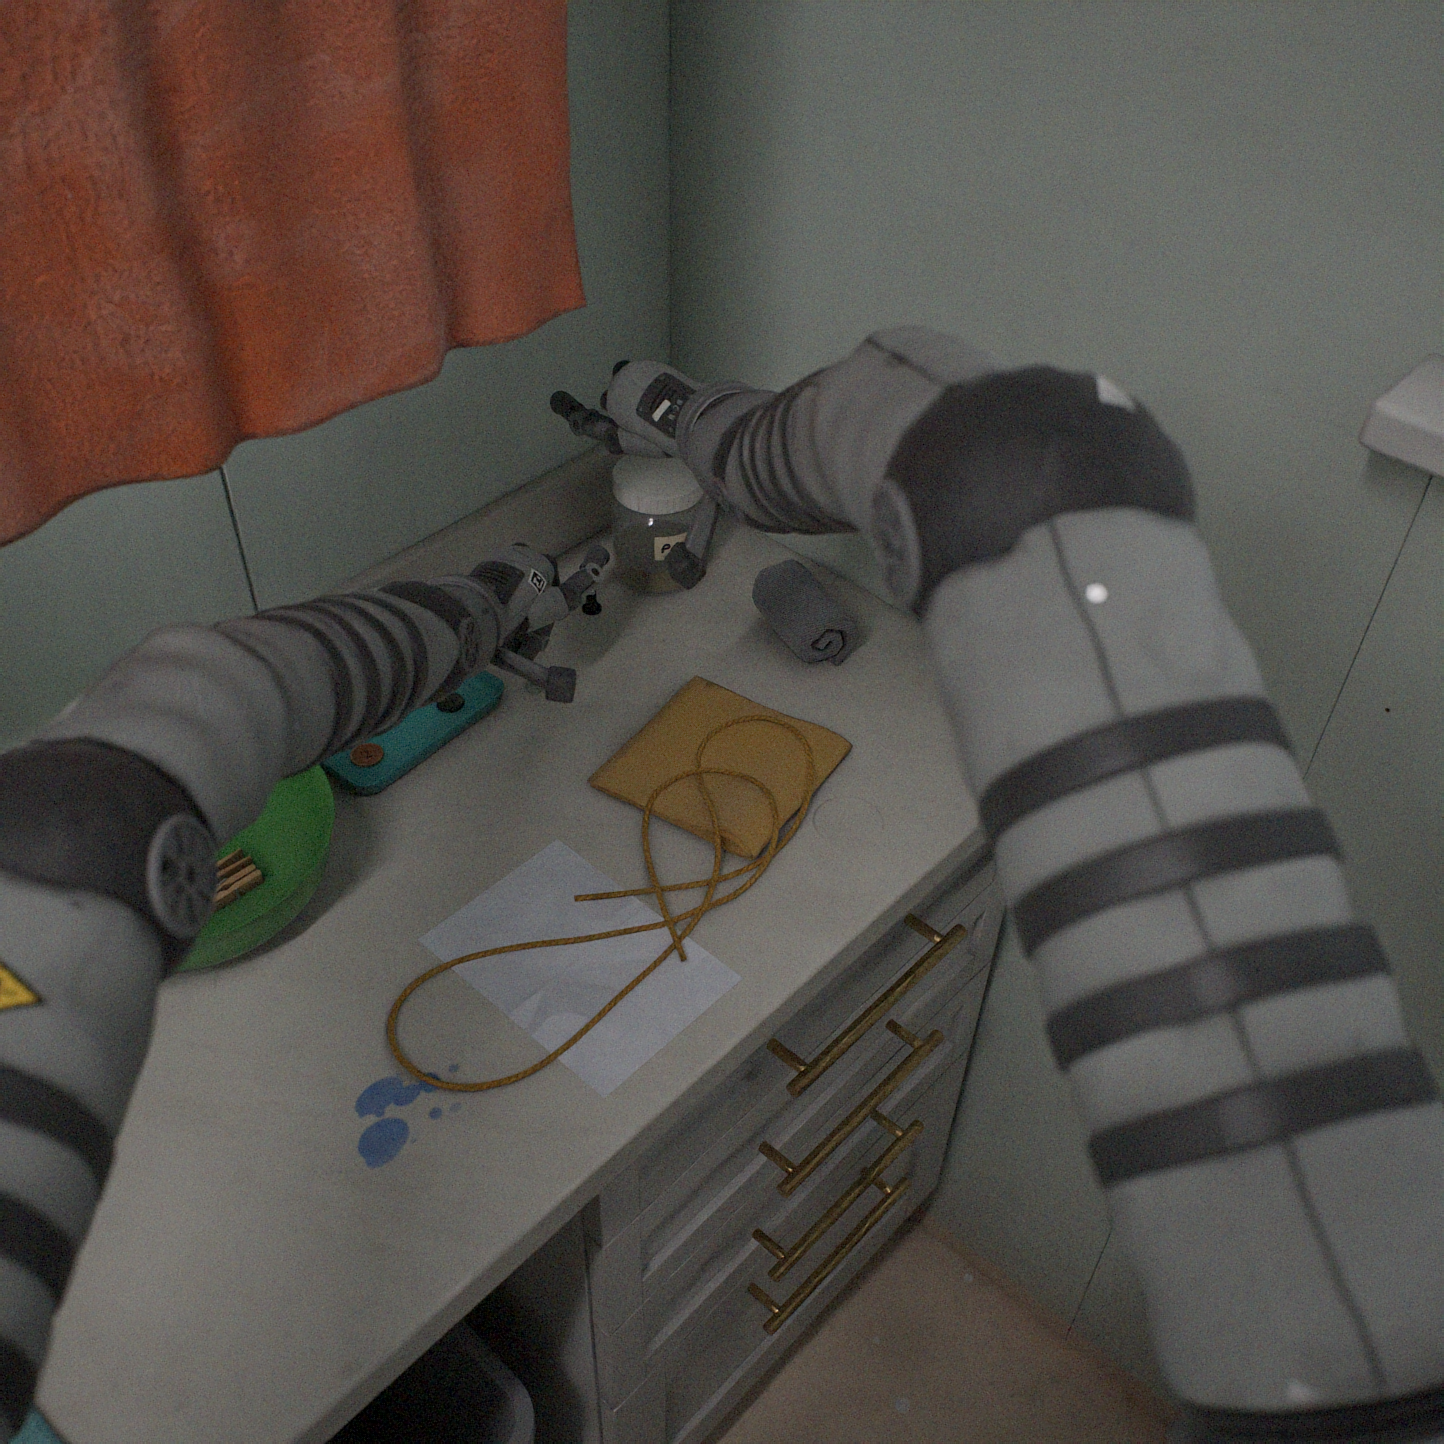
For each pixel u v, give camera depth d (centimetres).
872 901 103.8
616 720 116.3
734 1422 165.1
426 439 114.6
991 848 47.7
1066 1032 43.5
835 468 58.0
